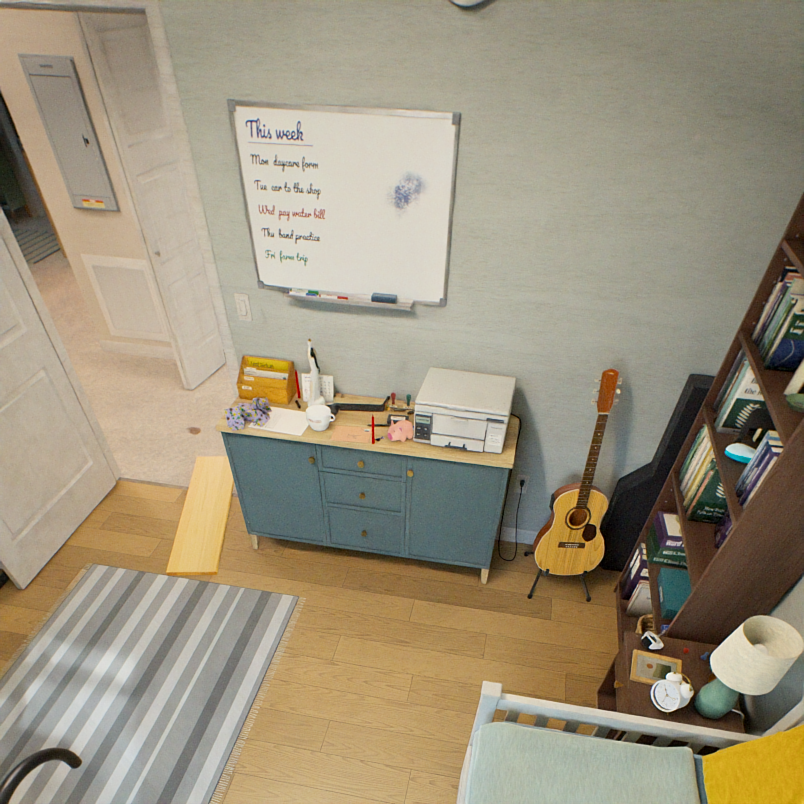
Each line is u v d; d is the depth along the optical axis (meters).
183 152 2.165
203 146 2.149
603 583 3.158
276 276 2.454
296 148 2.089
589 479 2.640
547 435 2.802
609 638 2.905
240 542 3.321
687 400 2.397
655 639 2.084
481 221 2.163
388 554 3.075
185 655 2.781
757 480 1.746
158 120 3.426
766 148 1.856
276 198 2.226
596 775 1.750
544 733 1.823
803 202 1.704
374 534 2.987
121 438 3.991
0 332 2.635
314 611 2.988
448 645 2.858
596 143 1.927
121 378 4.535
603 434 2.504
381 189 2.136
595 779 1.741
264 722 2.556
